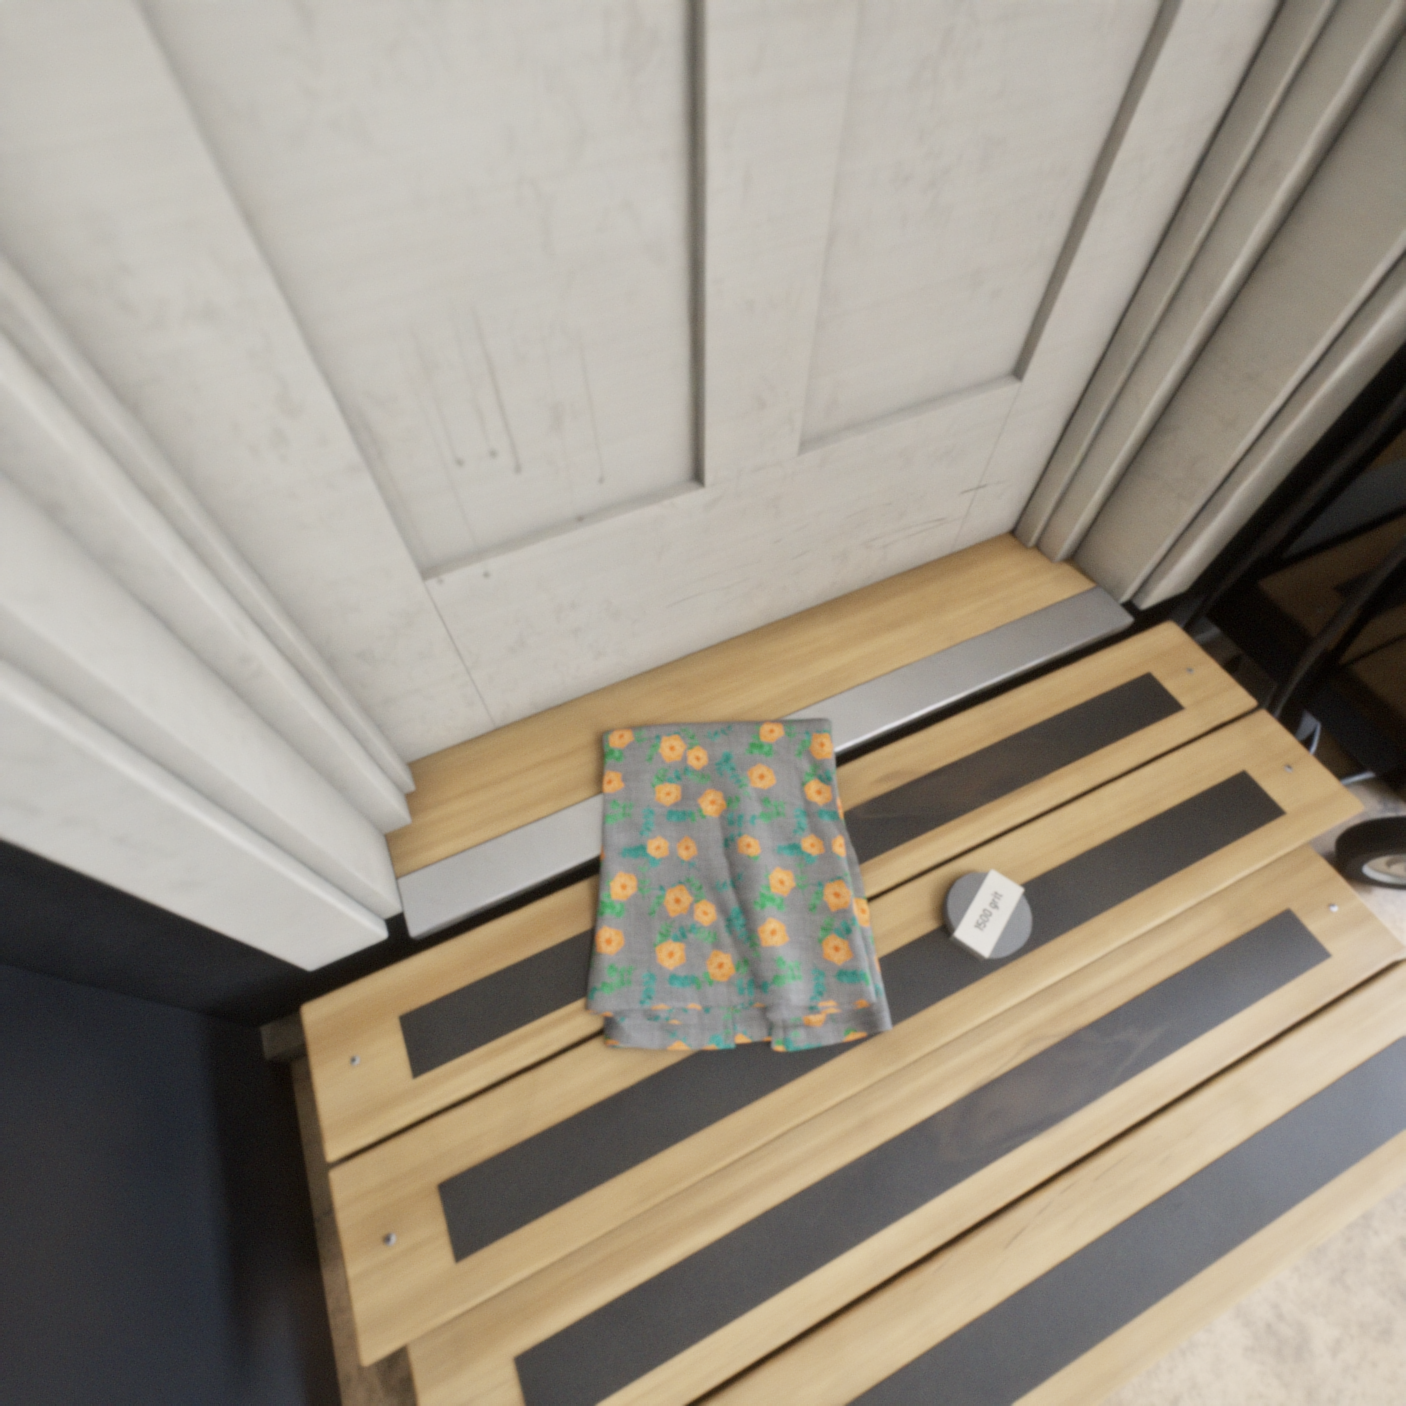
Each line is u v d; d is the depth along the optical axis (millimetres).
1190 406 679
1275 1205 625
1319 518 726
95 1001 535
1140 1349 578
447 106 349
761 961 636
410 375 443
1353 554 710
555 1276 607
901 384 632
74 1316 421
